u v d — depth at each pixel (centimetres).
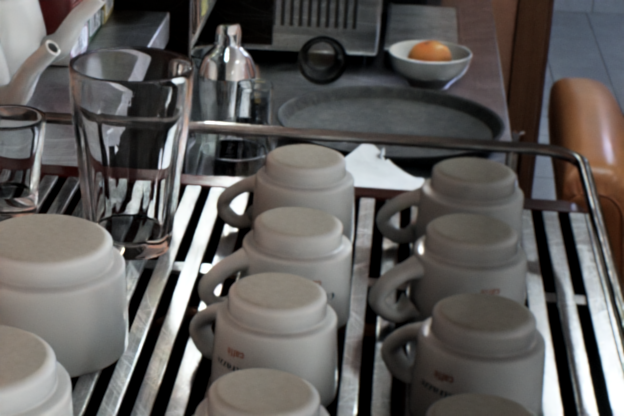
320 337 71.5
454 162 88.5
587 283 85.5
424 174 232.6
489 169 87.4
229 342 72.3
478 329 69.0
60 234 77.9
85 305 75.2
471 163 88.3
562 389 98.9
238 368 72.2
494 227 79.7
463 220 80.6
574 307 82.7
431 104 261.9
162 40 151.9
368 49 282.4
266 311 71.2
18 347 66.5
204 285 81.1
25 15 126.4
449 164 88.2
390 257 89.1
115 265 77.4
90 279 75.7
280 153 90.2
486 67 282.5
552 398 73.7
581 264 87.9
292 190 88.1
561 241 90.9
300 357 71.3
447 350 69.7
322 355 71.9
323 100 263.4
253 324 71.7
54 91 131.6
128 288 85.5
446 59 268.0
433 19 300.2
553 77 575.5
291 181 88.3
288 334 71.3
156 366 77.1
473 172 87.0
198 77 231.6
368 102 263.3
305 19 283.0
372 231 98.4
